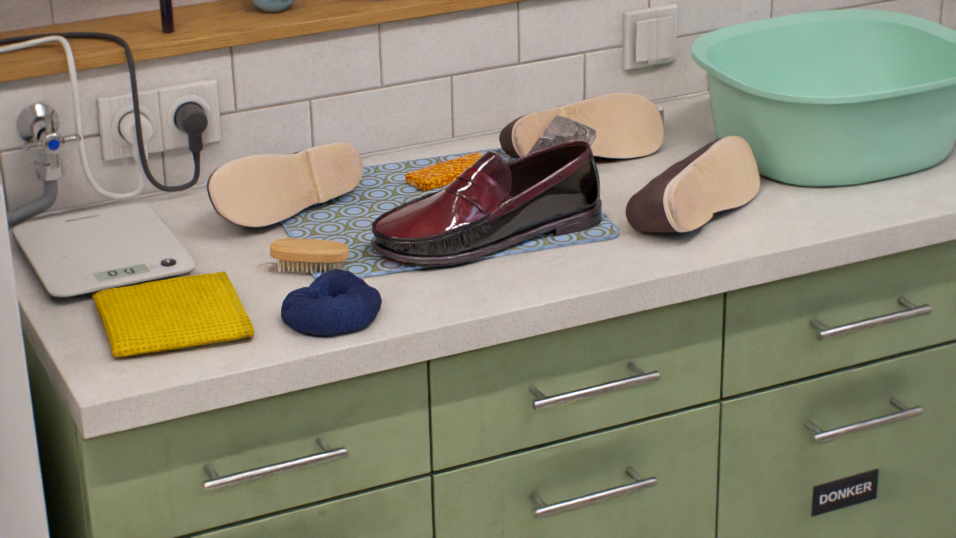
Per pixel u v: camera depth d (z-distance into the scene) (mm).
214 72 2404
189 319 2061
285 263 2205
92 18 2447
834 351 2364
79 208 2391
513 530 2254
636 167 2482
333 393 2077
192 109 2375
